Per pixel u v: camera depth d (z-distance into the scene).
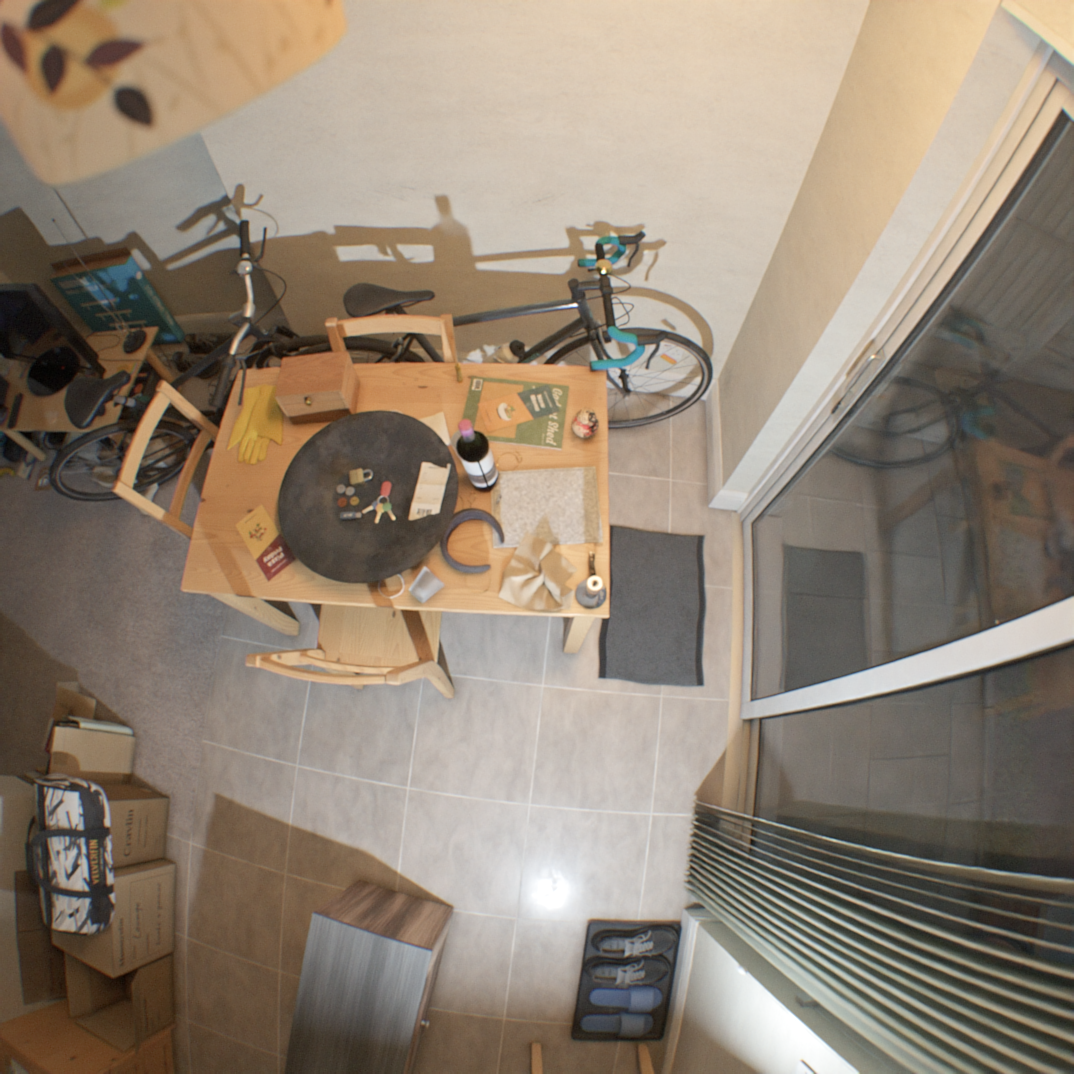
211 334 2.582
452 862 1.840
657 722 2.026
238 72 0.242
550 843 1.870
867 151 0.973
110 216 1.830
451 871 1.827
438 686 1.828
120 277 2.114
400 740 1.995
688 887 1.804
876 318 1.199
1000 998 0.400
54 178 0.245
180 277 2.265
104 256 2.036
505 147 1.435
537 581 1.424
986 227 0.753
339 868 1.814
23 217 1.705
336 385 1.467
